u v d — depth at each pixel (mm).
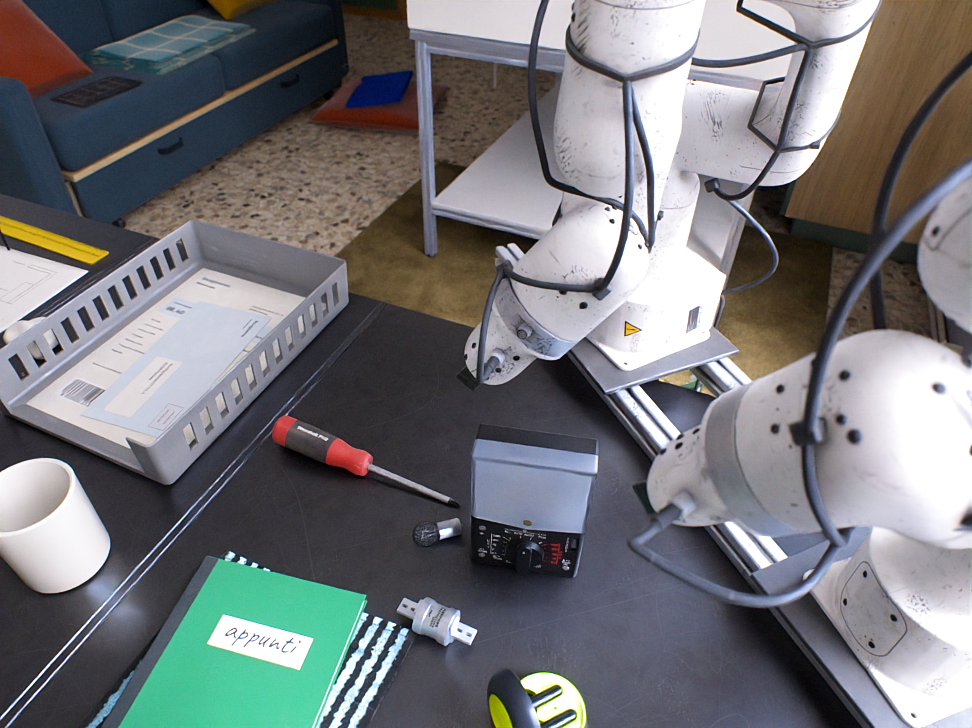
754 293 2213
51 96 2366
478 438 526
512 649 548
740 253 2390
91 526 578
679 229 680
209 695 504
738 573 599
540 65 1781
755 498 309
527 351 511
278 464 691
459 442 714
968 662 438
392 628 556
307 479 677
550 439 526
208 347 819
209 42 2750
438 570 601
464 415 743
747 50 1538
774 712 510
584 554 614
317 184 2788
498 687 456
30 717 504
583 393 769
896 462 249
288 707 499
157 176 2594
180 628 544
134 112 2410
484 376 484
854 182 2282
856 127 2177
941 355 260
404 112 3100
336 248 2424
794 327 2080
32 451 701
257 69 2918
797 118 524
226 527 634
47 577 561
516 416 742
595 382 734
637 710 512
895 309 2171
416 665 538
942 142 2098
